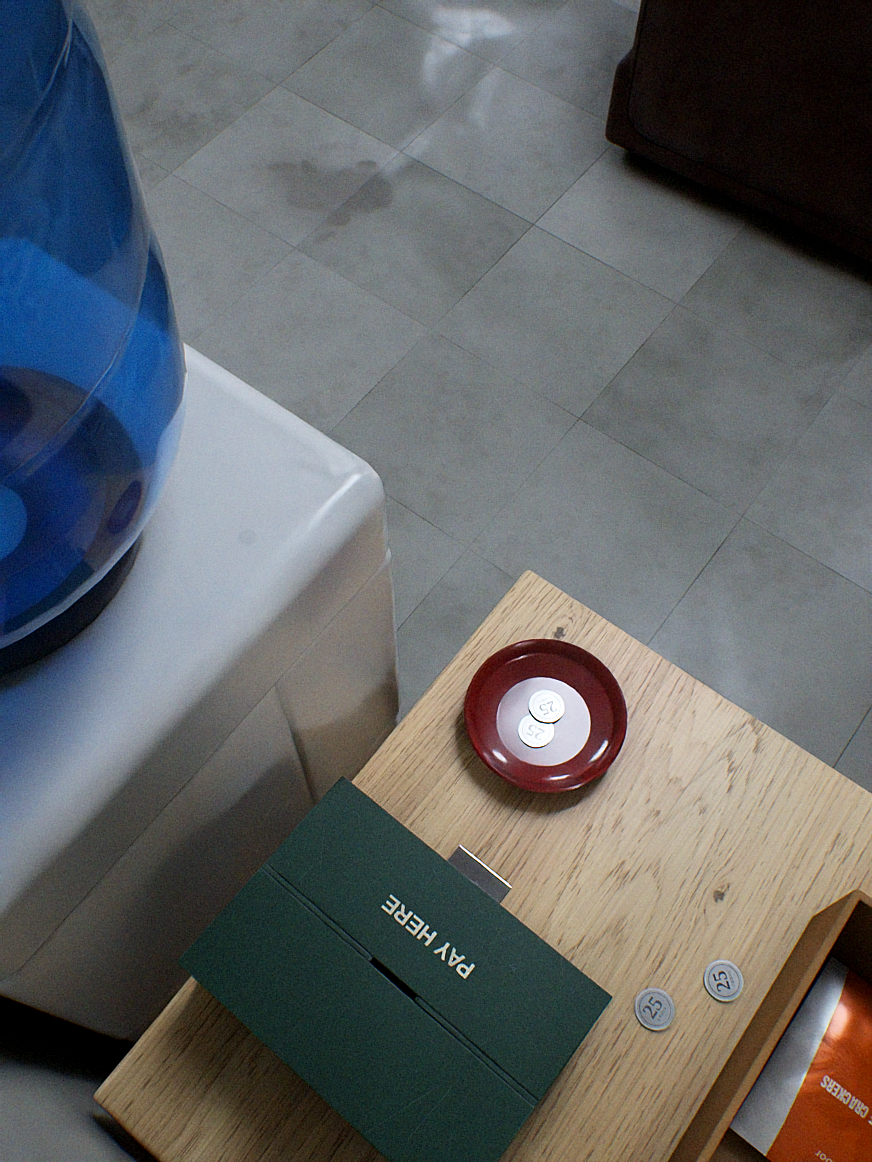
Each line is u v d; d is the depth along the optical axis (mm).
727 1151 642
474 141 2110
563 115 2143
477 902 638
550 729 757
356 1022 608
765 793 745
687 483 1757
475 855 726
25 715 536
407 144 2106
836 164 1790
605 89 2177
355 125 2129
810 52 1661
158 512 589
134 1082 663
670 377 1853
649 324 1905
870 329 1901
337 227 2007
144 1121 653
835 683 1600
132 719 538
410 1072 597
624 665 788
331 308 1920
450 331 1897
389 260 1971
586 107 2154
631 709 773
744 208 2031
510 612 807
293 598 585
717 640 1631
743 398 1834
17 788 520
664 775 751
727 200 2040
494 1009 612
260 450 607
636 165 2081
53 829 517
